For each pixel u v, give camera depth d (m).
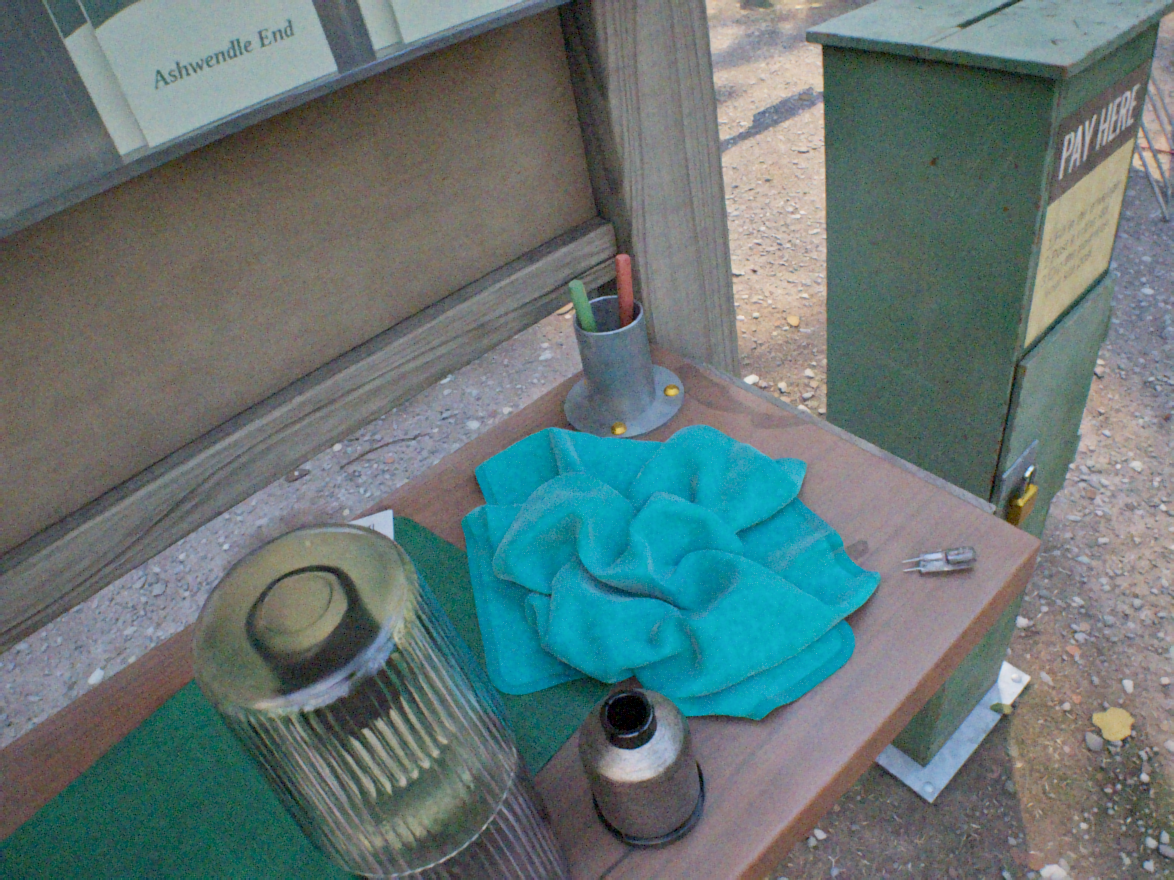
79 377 0.416
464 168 0.519
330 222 0.475
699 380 0.597
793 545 0.454
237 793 0.399
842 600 0.418
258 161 0.432
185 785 0.407
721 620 0.392
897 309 0.807
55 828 0.396
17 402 0.400
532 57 0.515
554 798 0.373
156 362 0.441
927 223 0.723
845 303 0.859
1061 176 0.631
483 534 0.510
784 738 0.376
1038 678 1.324
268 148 0.433
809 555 0.430
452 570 0.495
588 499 0.460
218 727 0.432
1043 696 1.299
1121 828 1.113
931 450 0.873
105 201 0.390
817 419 0.595
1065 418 0.886
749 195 2.919
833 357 0.919
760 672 0.403
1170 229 2.304
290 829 0.379
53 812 0.404
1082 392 0.892
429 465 2.056
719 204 0.632
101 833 0.391
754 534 0.474
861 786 1.251
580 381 0.617
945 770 1.229
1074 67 0.549
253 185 0.436
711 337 0.695
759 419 0.553
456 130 0.503
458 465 0.572
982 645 1.126
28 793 0.418
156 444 0.460
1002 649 1.238
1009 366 0.734
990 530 0.445
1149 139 2.394
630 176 0.562
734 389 0.582
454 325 0.544
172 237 0.419
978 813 1.177
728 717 0.390
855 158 0.746
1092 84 0.605
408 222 0.509
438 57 0.474
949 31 0.637
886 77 0.672
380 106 0.464
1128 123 0.690
